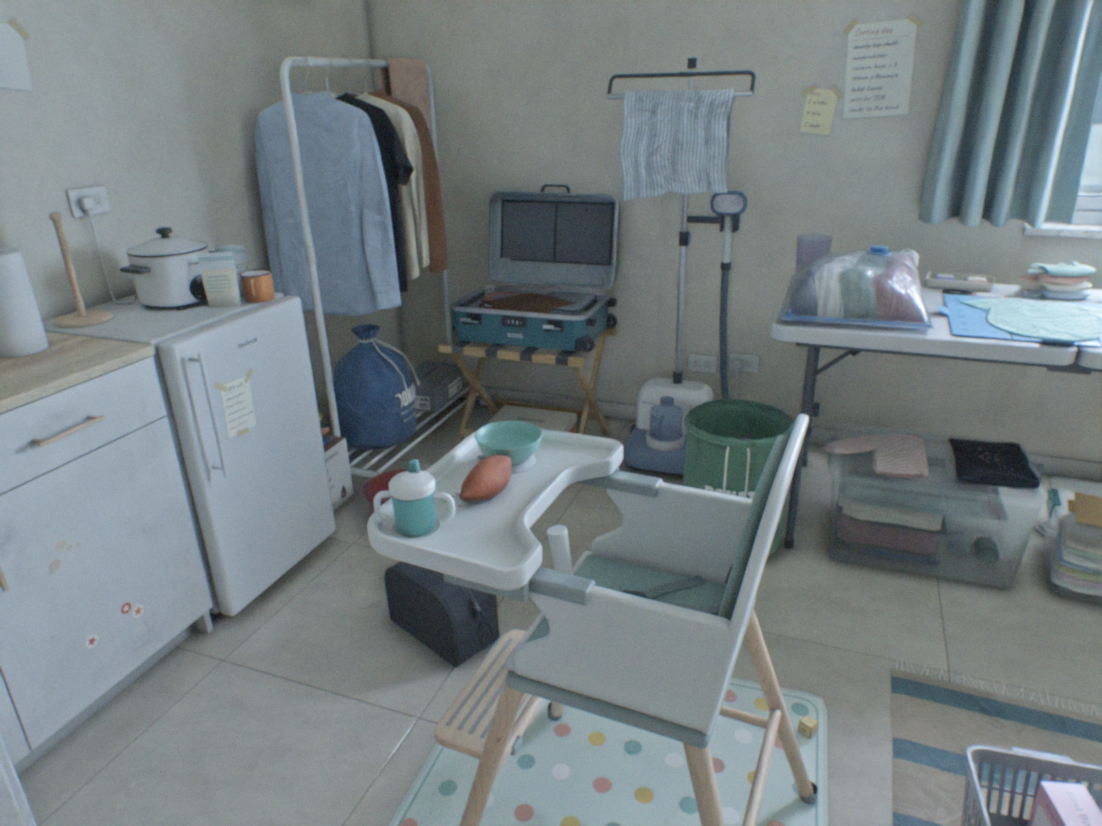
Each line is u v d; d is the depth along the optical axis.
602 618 1.101
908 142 2.676
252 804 1.644
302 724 1.846
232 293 2.140
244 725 1.848
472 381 3.176
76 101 2.087
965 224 2.543
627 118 2.569
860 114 2.694
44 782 1.712
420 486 1.166
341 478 2.797
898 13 2.550
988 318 2.189
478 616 1.989
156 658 2.057
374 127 2.556
